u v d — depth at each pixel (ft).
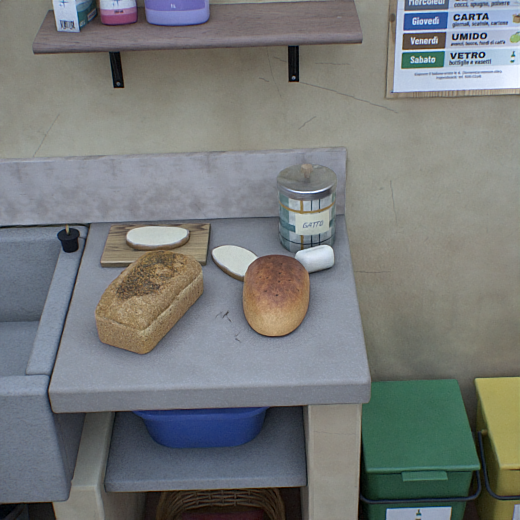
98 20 6.035
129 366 5.702
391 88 6.533
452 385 7.790
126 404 5.618
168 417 6.257
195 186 6.893
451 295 7.557
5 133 6.717
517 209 7.119
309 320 6.015
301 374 5.594
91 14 6.011
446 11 6.233
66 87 6.528
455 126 6.729
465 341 7.821
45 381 5.624
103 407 5.629
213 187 6.899
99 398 5.589
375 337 7.786
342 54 6.419
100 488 6.253
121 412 6.915
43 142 6.760
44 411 5.643
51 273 7.102
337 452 6.044
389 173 6.934
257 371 5.628
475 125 6.727
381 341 7.810
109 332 5.795
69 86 6.524
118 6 5.875
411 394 7.717
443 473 7.042
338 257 6.586
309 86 6.546
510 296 7.570
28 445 5.795
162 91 6.553
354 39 5.746
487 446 7.581
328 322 5.992
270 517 8.255
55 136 6.735
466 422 7.434
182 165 6.795
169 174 6.835
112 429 6.790
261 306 5.872
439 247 7.301
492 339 7.813
